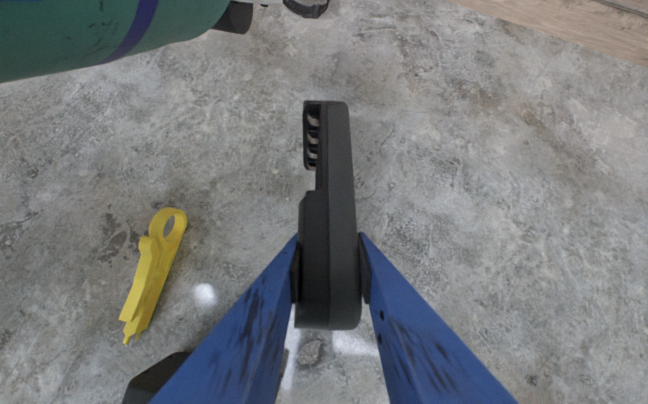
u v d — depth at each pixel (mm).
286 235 280
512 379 245
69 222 278
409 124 324
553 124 329
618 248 284
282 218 285
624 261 280
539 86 346
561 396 242
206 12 92
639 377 248
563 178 307
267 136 314
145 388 177
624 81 352
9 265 264
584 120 332
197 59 346
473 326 257
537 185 304
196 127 316
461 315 260
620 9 318
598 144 322
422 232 284
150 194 289
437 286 268
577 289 270
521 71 353
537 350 252
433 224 287
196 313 255
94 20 52
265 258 272
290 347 248
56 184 290
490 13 380
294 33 363
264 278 70
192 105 325
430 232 284
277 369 60
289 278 78
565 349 253
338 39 362
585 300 267
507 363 249
